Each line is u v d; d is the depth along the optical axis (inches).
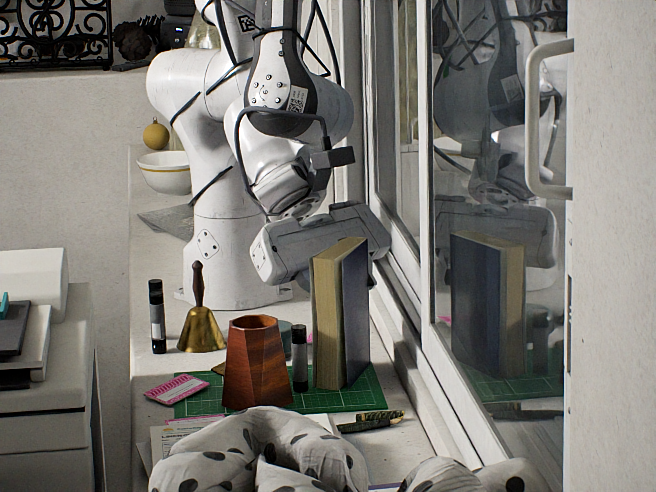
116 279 150.34
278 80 84.85
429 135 78.71
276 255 85.63
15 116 145.38
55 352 75.73
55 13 148.69
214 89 95.78
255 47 86.64
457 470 42.03
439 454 76.33
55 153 146.66
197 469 44.63
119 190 148.21
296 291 102.31
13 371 72.73
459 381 73.86
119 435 154.30
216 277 98.81
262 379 81.37
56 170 147.07
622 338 45.24
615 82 44.44
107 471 155.09
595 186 47.04
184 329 92.20
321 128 85.19
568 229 52.80
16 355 72.27
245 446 47.31
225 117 90.53
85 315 81.03
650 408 43.05
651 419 43.02
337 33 108.69
